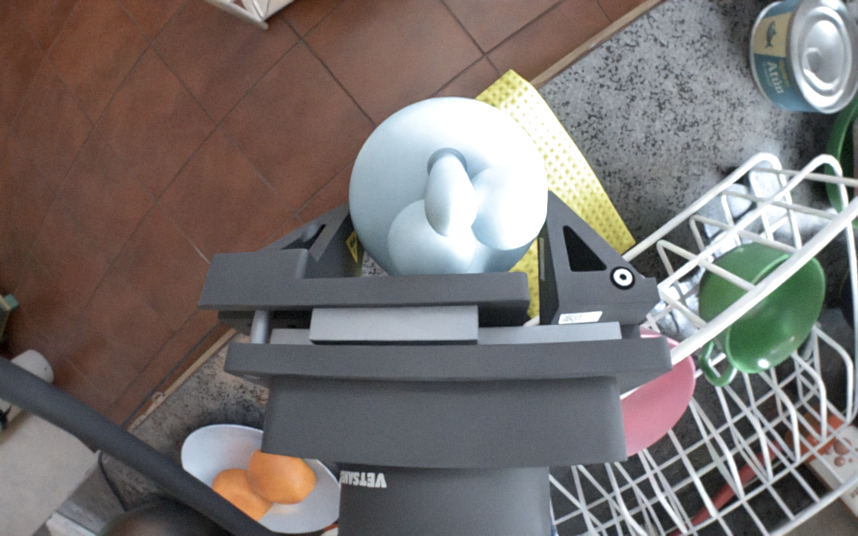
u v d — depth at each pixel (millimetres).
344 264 121
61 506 430
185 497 55
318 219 124
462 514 67
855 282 188
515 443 69
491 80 996
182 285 1233
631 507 381
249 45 945
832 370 313
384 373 76
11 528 969
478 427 72
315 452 73
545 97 221
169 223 1146
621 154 233
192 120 1021
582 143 231
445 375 74
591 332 82
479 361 75
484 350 76
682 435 335
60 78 936
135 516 317
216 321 1288
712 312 205
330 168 1089
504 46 958
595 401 71
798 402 300
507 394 74
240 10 762
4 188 1070
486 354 75
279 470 306
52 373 1421
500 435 70
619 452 66
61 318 1300
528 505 73
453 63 979
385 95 1011
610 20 919
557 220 119
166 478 52
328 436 74
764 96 210
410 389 77
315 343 87
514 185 89
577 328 83
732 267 197
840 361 309
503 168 93
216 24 916
